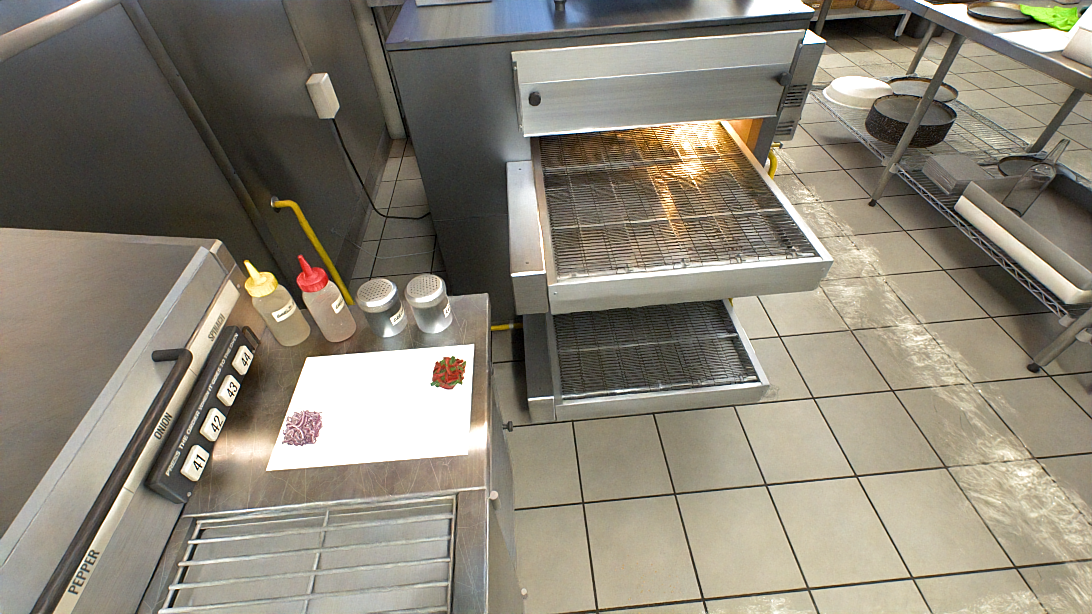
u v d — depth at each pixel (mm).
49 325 618
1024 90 3435
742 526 1461
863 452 1608
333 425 744
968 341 1908
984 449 1596
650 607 1325
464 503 650
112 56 1099
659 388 1462
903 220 2463
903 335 1940
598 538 1457
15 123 875
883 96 2612
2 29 867
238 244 1509
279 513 654
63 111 969
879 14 4059
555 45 1175
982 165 2428
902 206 2547
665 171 1468
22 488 481
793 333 1978
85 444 533
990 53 3936
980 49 4005
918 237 2364
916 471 1556
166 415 648
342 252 2331
